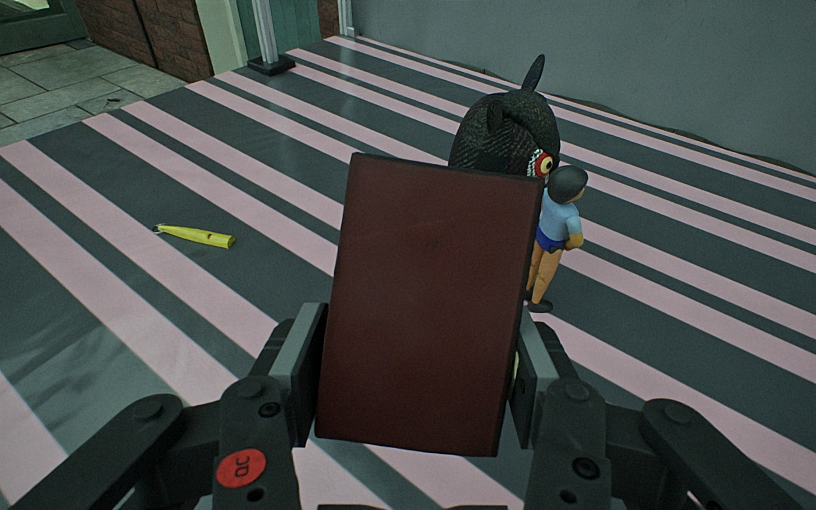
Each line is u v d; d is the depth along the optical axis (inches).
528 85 15.94
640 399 13.57
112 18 111.58
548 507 2.52
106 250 17.06
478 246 4.38
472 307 4.42
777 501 2.80
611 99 28.66
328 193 20.50
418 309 4.40
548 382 3.99
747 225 20.35
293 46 95.12
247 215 19.04
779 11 21.50
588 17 26.57
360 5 35.76
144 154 22.10
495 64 31.88
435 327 4.43
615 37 26.66
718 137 25.83
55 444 11.72
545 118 14.34
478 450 4.54
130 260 16.74
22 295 15.27
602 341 15.10
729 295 17.01
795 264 18.53
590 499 2.57
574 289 16.82
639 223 20.04
